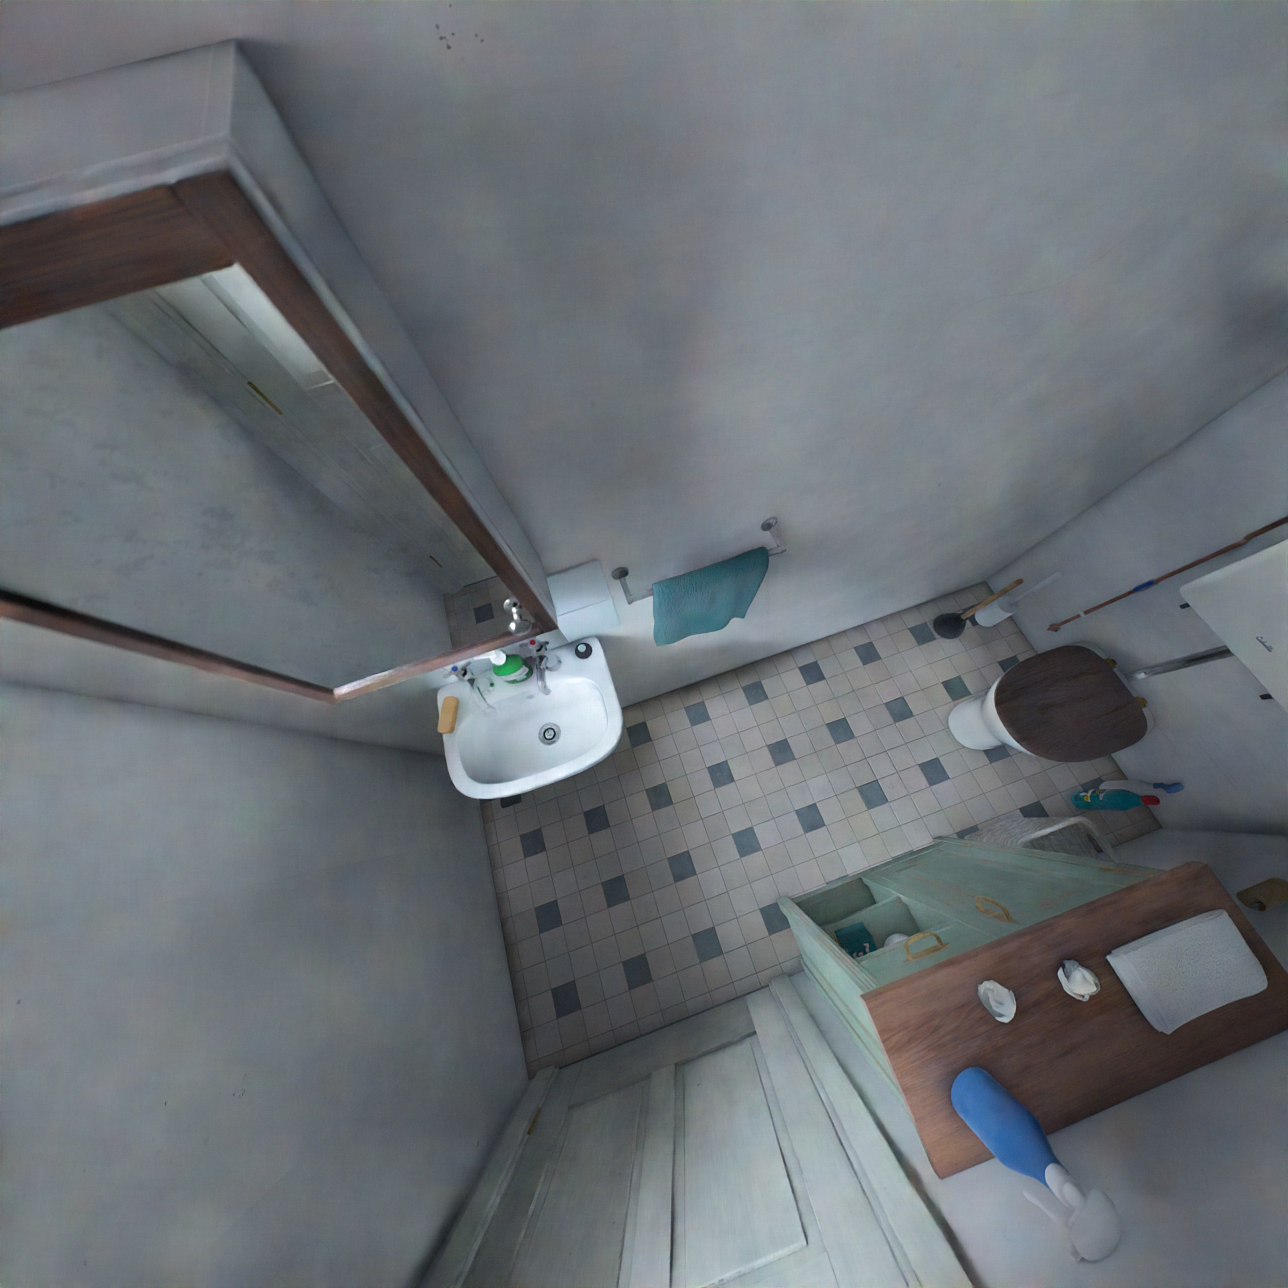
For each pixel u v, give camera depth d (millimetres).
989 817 1597
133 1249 500
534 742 1082
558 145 286
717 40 268
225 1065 642
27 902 510
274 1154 665
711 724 1783
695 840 1632
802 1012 1209
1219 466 1122
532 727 1095
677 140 303
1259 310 727
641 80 272
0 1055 457
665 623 896
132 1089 542
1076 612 1594
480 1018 1273
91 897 563
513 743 1082
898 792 1647
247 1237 602
